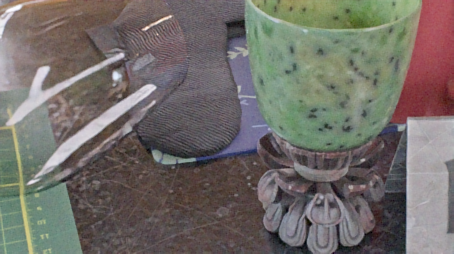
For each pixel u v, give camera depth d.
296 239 0.351
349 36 0.288
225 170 0.404
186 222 0.371
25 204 0.379
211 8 0.531
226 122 0.431
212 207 0.380
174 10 0.528
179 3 0.535
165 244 0.359
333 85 0.299
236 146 0.417
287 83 0.305
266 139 0.363
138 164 0.408
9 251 0.352
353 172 0.352
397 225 0.368
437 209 0.341
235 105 0.445
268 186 0.351
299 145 0.326
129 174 0.401
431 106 0.427
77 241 0.357
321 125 0.312
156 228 0.368
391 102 0.317
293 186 0.333
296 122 0.315
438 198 0.341
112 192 0.390
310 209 0.338
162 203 0.383
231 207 0.380
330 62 0.294
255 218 0.373
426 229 0.342
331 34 0.287
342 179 0.350
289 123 0.317
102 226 0.369
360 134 0.317
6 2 0.567
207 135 0.420
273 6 0.340
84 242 0.360
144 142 0.424
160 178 0.399
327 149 0.323
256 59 0.313
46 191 0.386
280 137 0.331
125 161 0.411
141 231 0.366
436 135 0.337
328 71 0.296
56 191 0.386
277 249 0.356
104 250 0.356
